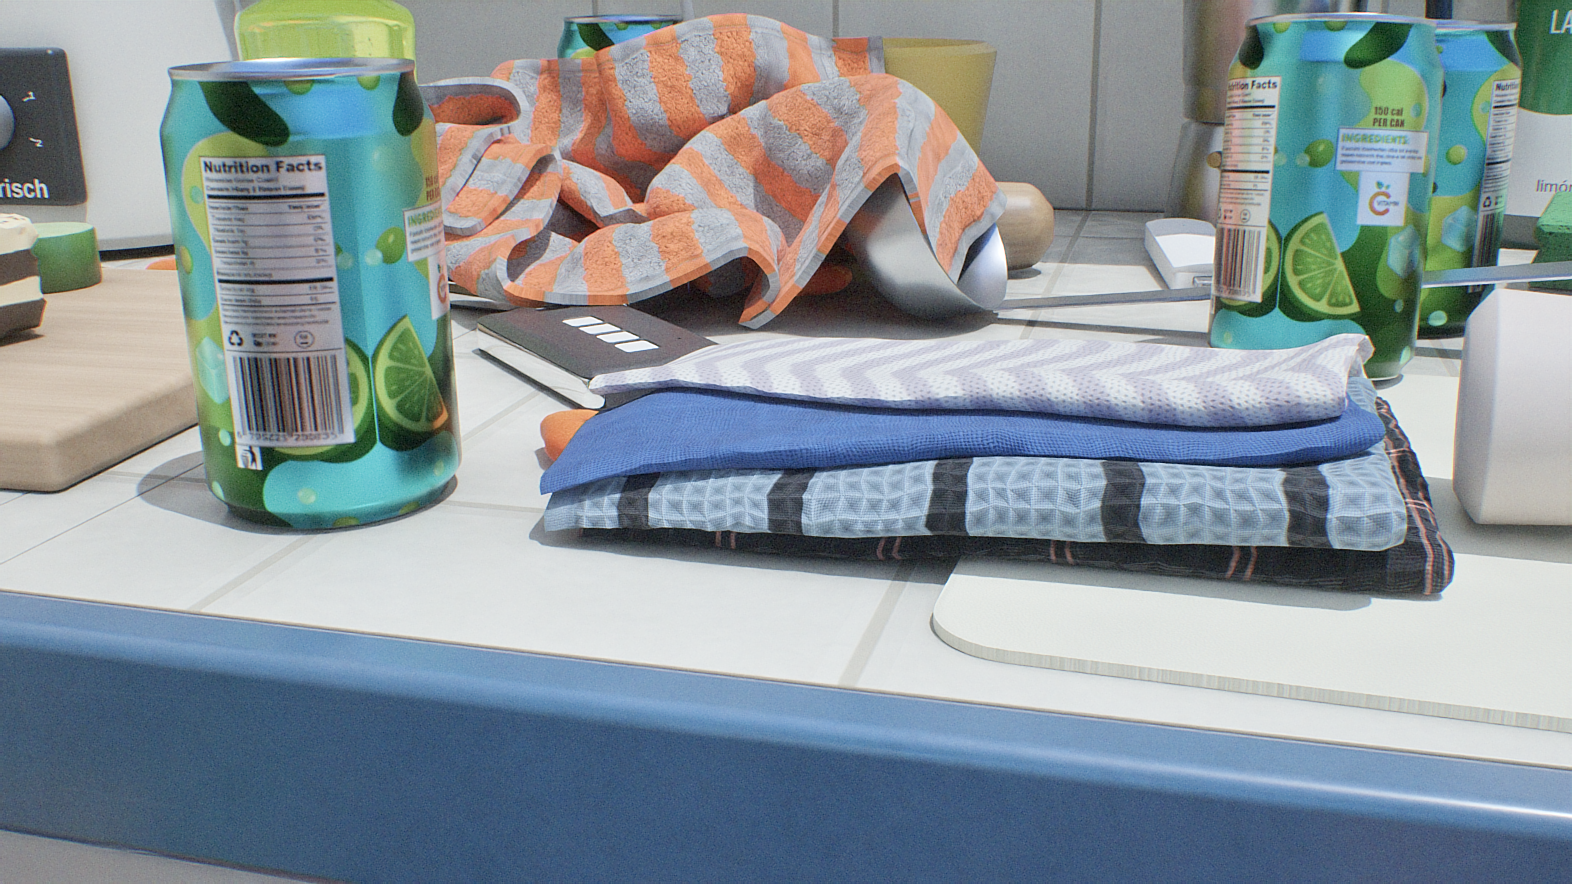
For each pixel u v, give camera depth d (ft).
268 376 1.187
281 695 1.006
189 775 1.049
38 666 1.057
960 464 1.124
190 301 1.204
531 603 1.094
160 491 1.342
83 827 1.092
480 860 1.002
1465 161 1.755
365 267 1.184
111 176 2.407
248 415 1.202
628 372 1.368
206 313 1.191
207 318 1.192
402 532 1.236
